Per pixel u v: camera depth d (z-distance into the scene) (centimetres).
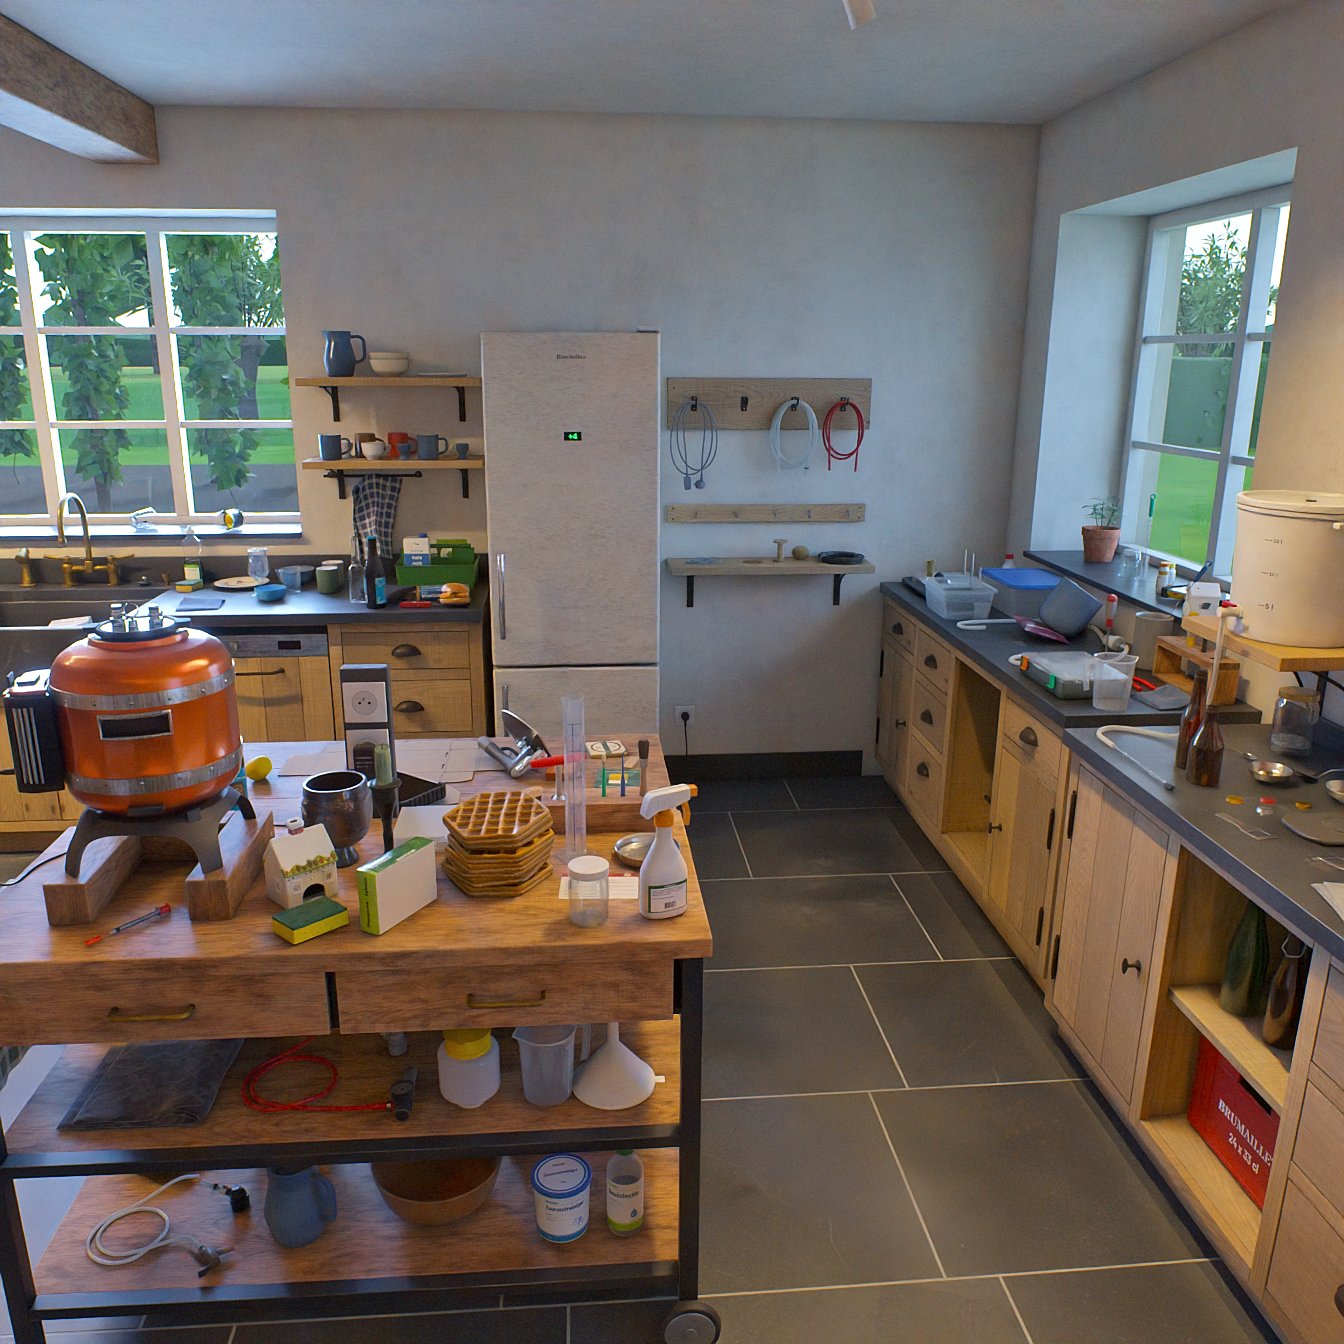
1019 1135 262.2
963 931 356.5
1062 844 286.5
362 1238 208.1
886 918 364.6
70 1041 177.5
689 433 443.1
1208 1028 225.4
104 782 178.0
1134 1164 252.5
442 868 199.9
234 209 406.6
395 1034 213.5
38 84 306.8
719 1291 217.6
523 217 415.9
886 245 429.8
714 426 441.0
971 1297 216.3
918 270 433.4
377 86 368.3
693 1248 199.2
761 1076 283.8
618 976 182.7
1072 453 433.2
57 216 424.9
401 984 179.7
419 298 420.5
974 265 434.7
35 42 305.2
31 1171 183.4
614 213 418.2
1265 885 197.3
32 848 409.4
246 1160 186.3
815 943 348.8
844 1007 314.3
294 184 405.9
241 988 177.5
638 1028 223.3
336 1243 206.8
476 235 416.2
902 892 382.5
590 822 220.1
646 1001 184.5
